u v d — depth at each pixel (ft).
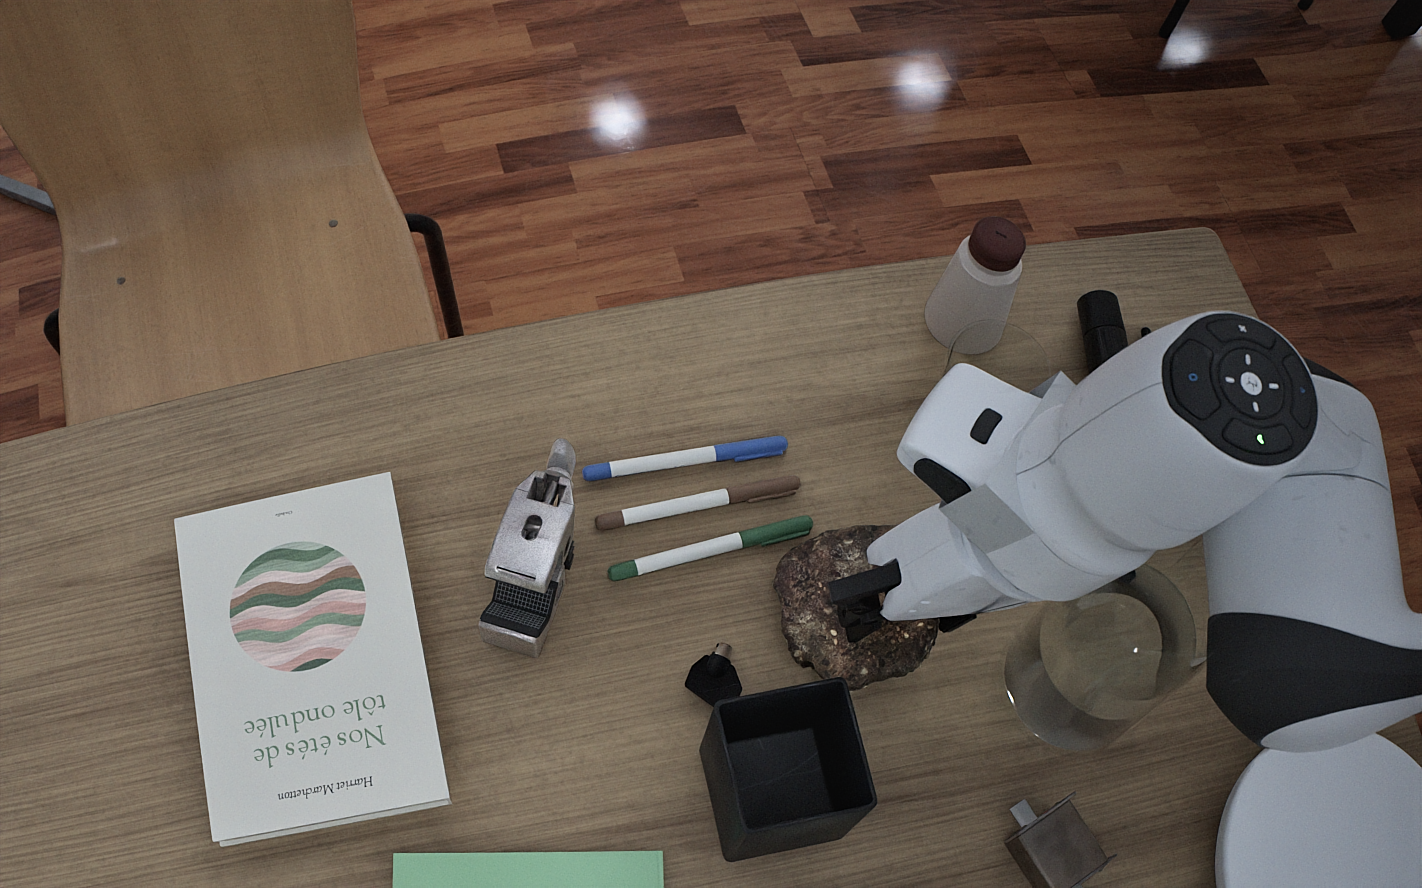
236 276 4.343
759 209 5.839
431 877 2.658
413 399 3.004
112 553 2.997
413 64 6.355
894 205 5.760
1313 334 5.299
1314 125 5.618
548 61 6.252
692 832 2.645
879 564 2.286
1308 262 5.406
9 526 3.058
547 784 2.713
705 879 2.615
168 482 3.029
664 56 6.175
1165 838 2.495
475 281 5.914
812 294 2.950
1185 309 2.817
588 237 5.907
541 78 6.223
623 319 2.993
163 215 4.442
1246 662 1.587
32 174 6.490
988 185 5.733
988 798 2.577
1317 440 1.451
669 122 6.047
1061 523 1.761
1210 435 1.427
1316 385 1.480
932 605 2.203
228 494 2.999
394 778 2.691
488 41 6.341
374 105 6.304
